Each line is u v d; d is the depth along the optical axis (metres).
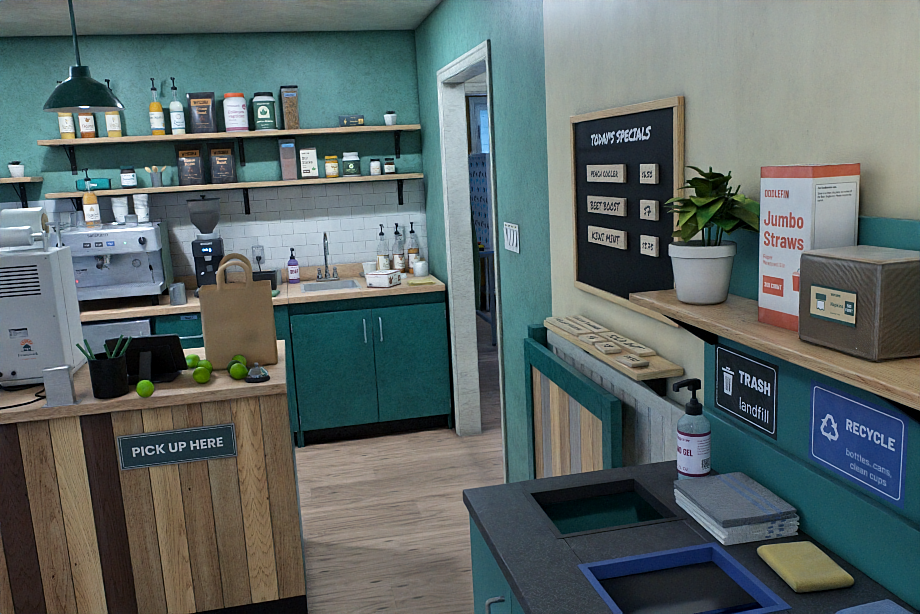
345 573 3.211
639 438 2.213
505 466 3.688
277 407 2.738
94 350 4.319
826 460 1.393
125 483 2.667
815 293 1.165
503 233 3.409
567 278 2.671
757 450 1.571
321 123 5.010
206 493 2.733
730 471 1.679
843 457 1.348
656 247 1.964
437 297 4.723
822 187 1.214
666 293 1.686
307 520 3.714
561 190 2.652
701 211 1.487
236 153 4.930
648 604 1.467
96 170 4.772
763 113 1.516
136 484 2.675
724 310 1.478
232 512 2.764
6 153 4.651
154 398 2.607
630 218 2.118
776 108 1.475
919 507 1.190
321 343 4.600
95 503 2.659
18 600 2.655
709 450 1.656
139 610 2.750
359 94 5.031
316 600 3.021
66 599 2.690
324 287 5.010
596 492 1.708
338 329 4.608
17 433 2.567
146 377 2.768
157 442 2.660
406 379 4.748
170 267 4.814
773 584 1.281
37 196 4.726
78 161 4.742
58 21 4.200
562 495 1.691
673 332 1.957
